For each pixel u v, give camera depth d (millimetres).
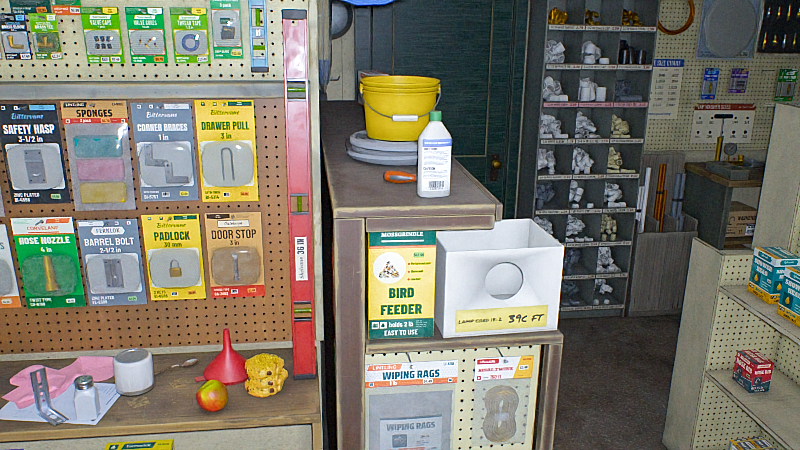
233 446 2007
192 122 1697
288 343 1936
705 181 4154
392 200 1361
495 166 4134
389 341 1415
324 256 2712
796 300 2254
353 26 3833
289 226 1679
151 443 1793
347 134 2070
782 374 2671
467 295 1414
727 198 3962
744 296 2491
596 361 3753
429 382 1474
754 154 4425
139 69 1642
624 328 4153
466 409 1574
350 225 1315
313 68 1693
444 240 1581
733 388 2567
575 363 3729
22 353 1808
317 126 1736
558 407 3309
